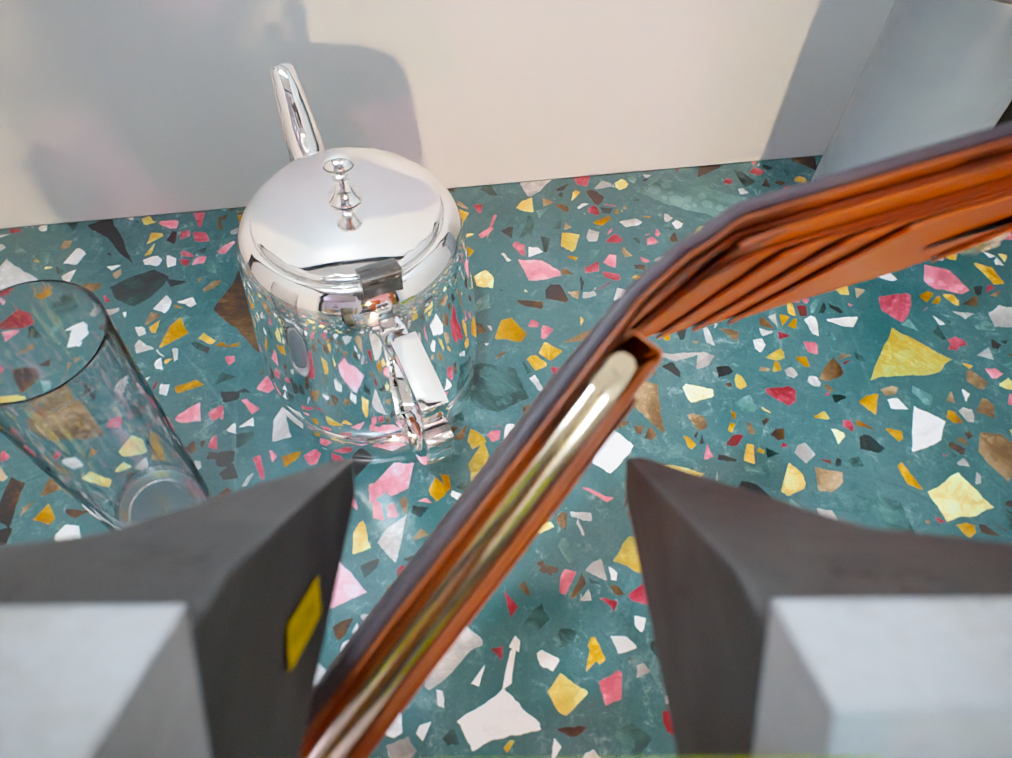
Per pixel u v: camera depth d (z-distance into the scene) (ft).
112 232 1.763
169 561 0.219
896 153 1.470
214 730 0.198
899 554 0.221
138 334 1.604
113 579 0.206
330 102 1.627
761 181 1.925
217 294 1.670
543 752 1.182
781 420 1.532
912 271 1.768
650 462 0.373
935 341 1.655
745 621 0.201
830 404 1.557
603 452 1.479
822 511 1.423
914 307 1.707
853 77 1.797
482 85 1.653
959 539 0.236
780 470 1.469
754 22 1.634
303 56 1.532
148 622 0.176
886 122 1.446
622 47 1.632
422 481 1.434
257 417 1.500
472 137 1.762
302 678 0.286
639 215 1.844
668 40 1.636
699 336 1.644
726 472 1.463
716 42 1.659
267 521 0.264
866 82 1.468
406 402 1.327
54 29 1.409
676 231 1.818
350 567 1.337
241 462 1.445
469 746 1.184
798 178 1.935
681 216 1.847
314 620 0.299
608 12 1.560
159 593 0.200
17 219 1.745
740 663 0.206
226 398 1.523
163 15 1.420
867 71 1.467
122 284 1.678
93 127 1.586
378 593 1.313
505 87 1.666
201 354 1.580
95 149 1.629
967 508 1.435
